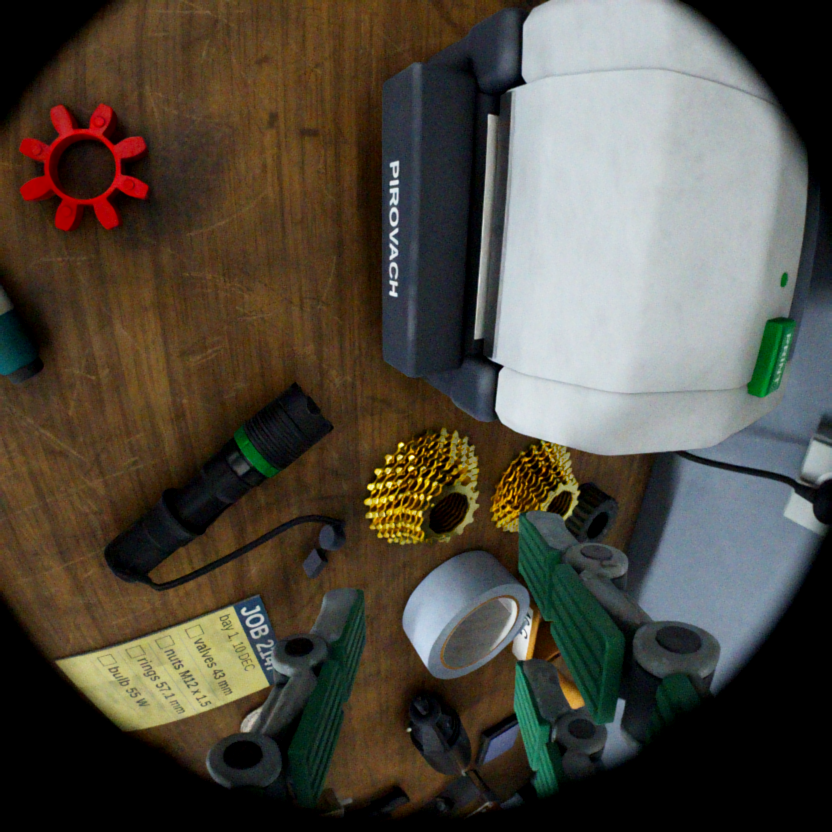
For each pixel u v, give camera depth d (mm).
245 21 170
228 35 169
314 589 292
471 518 294
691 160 130
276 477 250
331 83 197
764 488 382
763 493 383
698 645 56
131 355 193
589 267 151
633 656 62
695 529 457
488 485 346
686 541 469
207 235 193
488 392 197
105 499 205
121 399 196
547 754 89
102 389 190
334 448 263
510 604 356
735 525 412
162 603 238
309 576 265
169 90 166
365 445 274
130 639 234
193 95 172
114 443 200
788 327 158
